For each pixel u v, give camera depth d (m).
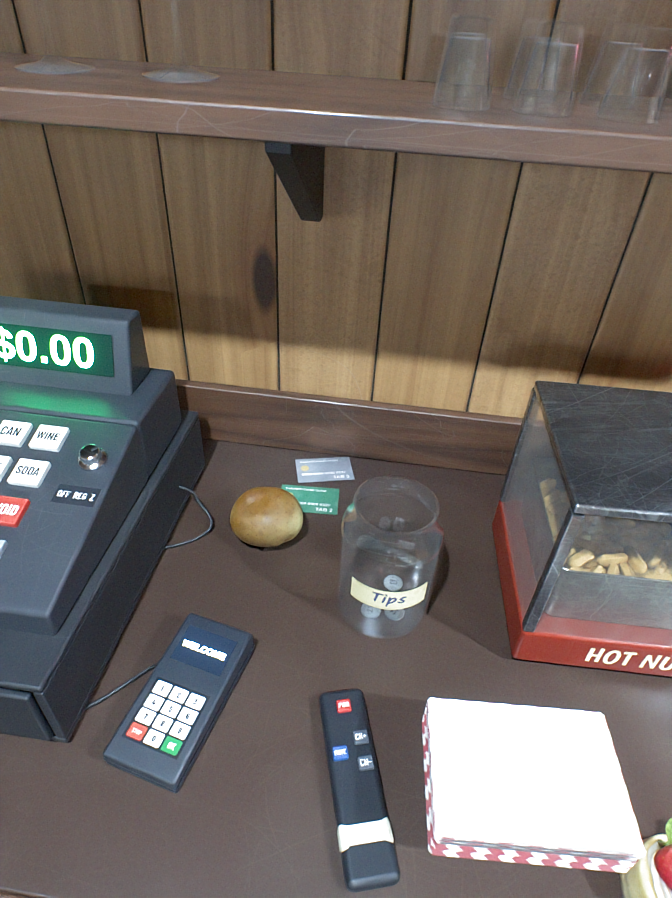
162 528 0.732
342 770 0.535
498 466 0.892
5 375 0.700
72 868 0.481
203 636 0.618
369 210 0.708
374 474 0.890
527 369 0.809
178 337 0.854
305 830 0.510
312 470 0.890
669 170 0.429
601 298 0.735
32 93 0.456
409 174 0.676
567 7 0.565
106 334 0.666
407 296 0.768
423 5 0.579
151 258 0.784
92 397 0.685
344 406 0.863
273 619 0.678
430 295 0.763
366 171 0.681
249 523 0.720
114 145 0.701
